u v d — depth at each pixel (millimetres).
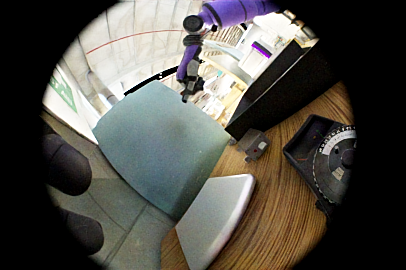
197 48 247
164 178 455
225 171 210
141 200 368
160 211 404
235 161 201
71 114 77
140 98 564
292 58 118
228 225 72
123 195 274
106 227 83
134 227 158
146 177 426
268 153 119
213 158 577
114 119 459
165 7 654
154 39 1446
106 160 392
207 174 531
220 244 58
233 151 246
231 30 3160
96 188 159
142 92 586
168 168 479
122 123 471
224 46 886
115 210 160
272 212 55
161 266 66
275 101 110
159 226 253
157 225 252
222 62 1178
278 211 50
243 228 67
